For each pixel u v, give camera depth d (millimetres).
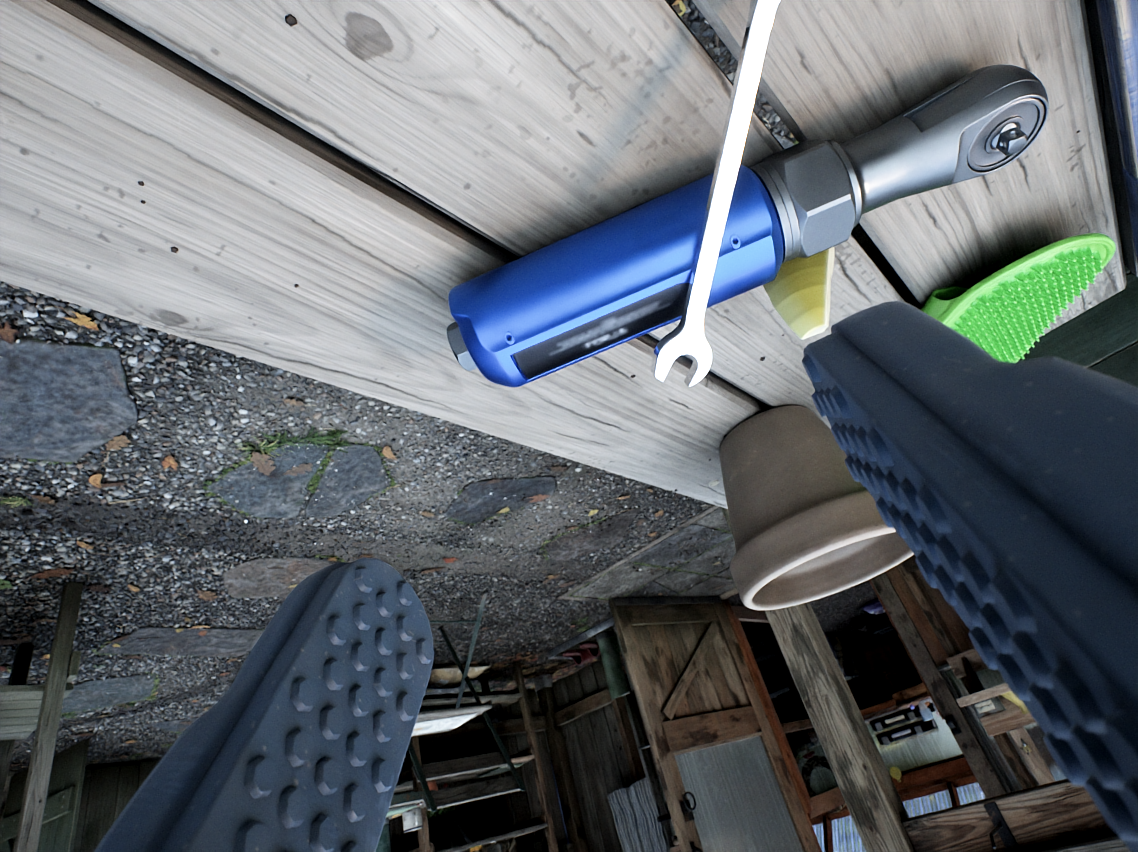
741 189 211
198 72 174
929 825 1290
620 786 3918
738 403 381
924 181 218
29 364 1216
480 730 3924
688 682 3366
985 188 280
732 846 2954
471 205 219
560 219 234
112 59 158
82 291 207
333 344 256
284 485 1766
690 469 437
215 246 207
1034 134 219
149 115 170
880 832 1321
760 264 216
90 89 162
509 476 2066
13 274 197
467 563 2540
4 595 1859
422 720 2505
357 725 65
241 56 164
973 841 1237
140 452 1516
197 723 59
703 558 3256
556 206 229
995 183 279
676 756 3063
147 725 3154
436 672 3574
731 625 3913
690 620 3655
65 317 1153
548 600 3181
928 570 51
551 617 3423
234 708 57
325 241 216
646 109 207
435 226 225
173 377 1345
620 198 233
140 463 1548
